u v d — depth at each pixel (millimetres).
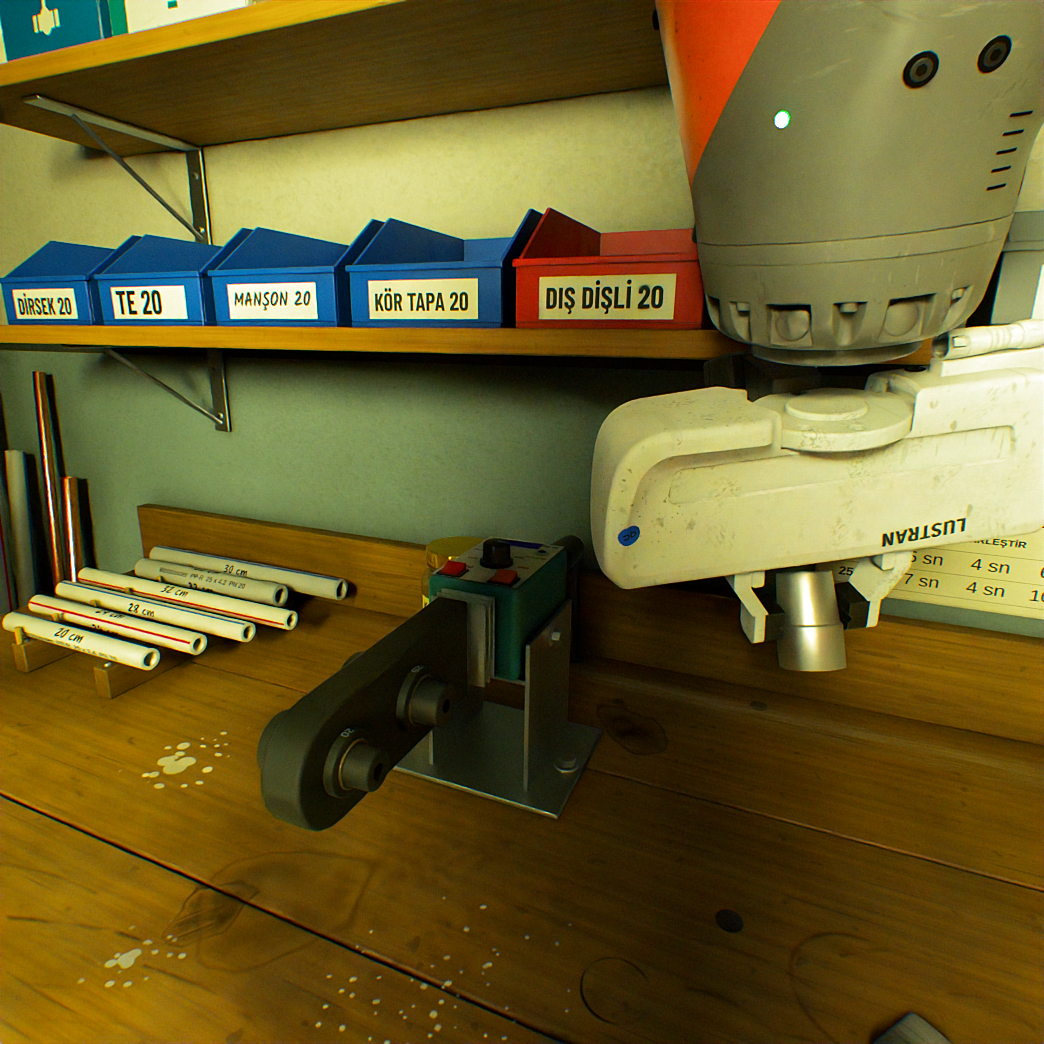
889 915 390
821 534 280
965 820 468
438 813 468
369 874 415
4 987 341
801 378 297
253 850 433
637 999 338
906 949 368
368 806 475
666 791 494
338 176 718
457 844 440
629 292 425
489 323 469
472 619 434
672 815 469
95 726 567
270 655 695
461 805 477
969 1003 338
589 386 662
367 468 794
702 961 359
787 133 195
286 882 408
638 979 349
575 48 499
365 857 428
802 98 188
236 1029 321
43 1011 329
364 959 358
